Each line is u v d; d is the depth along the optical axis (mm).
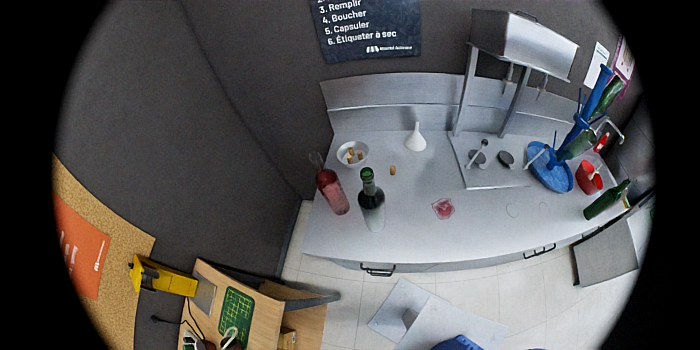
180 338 253
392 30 487
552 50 169
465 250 440
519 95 471
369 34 514
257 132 1033
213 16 388
